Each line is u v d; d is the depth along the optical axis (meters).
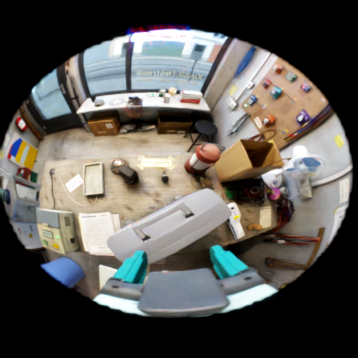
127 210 0.468
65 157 1.384
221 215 0.289
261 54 0.308
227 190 0.568
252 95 0.771
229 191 0.565
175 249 0.240
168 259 1.152
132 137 1.682
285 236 0.540
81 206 0.431
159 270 1.066
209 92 1.252
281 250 0.550
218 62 0.772
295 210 0.516
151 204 0.495
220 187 0.575
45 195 0.397
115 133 1.603
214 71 0.937
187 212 0.286
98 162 0.492
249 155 0.594
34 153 1.201
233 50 0.469
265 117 0.749
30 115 0.741
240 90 0.932
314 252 0.212
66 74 0.458
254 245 0.878
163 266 1.100
